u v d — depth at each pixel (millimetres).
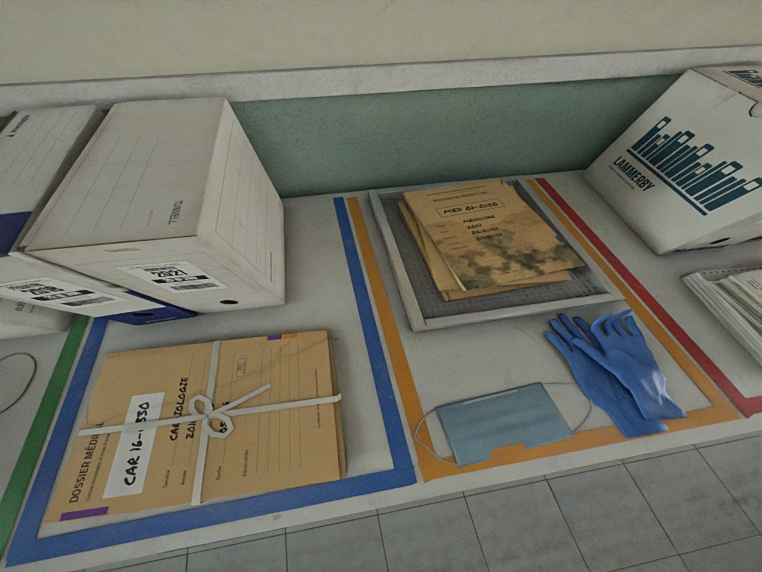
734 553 808
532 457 345
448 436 356
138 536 302
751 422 370
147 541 301
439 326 419
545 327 445
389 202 608
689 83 437
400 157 569
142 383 351
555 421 367
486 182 573
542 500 872
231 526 308
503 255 465
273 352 375
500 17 361
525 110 505
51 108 348
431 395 386
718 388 395
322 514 314
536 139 579
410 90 425
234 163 353
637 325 448
